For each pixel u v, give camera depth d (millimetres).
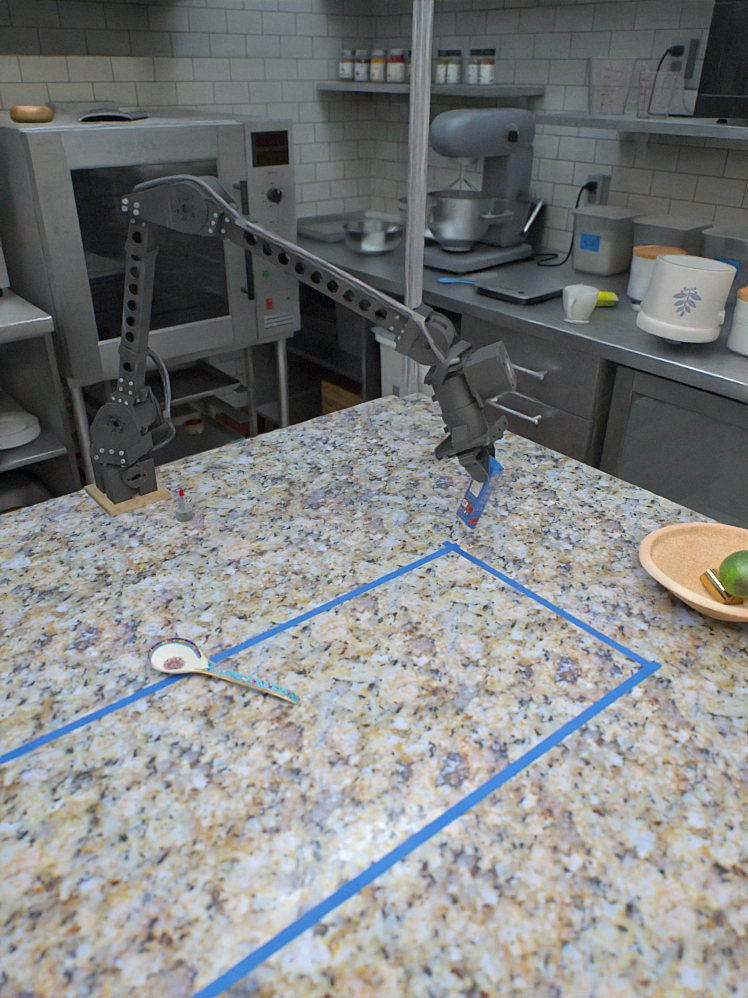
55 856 770
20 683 985
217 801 829
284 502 1396
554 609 1125
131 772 862
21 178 1950
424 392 2473
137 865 762
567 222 2675
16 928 706
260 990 660
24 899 730
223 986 662
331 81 3076
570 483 1466
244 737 908
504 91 2466
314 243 2843
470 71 2526
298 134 3073
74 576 1191
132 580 1182
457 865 764
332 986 663
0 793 836
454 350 1112
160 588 1165
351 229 2723
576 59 2463
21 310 2050
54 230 1957
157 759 878
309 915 718
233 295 2359
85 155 1936
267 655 1034
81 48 2466
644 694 974
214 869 759
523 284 2206
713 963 682
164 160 2067
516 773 864
